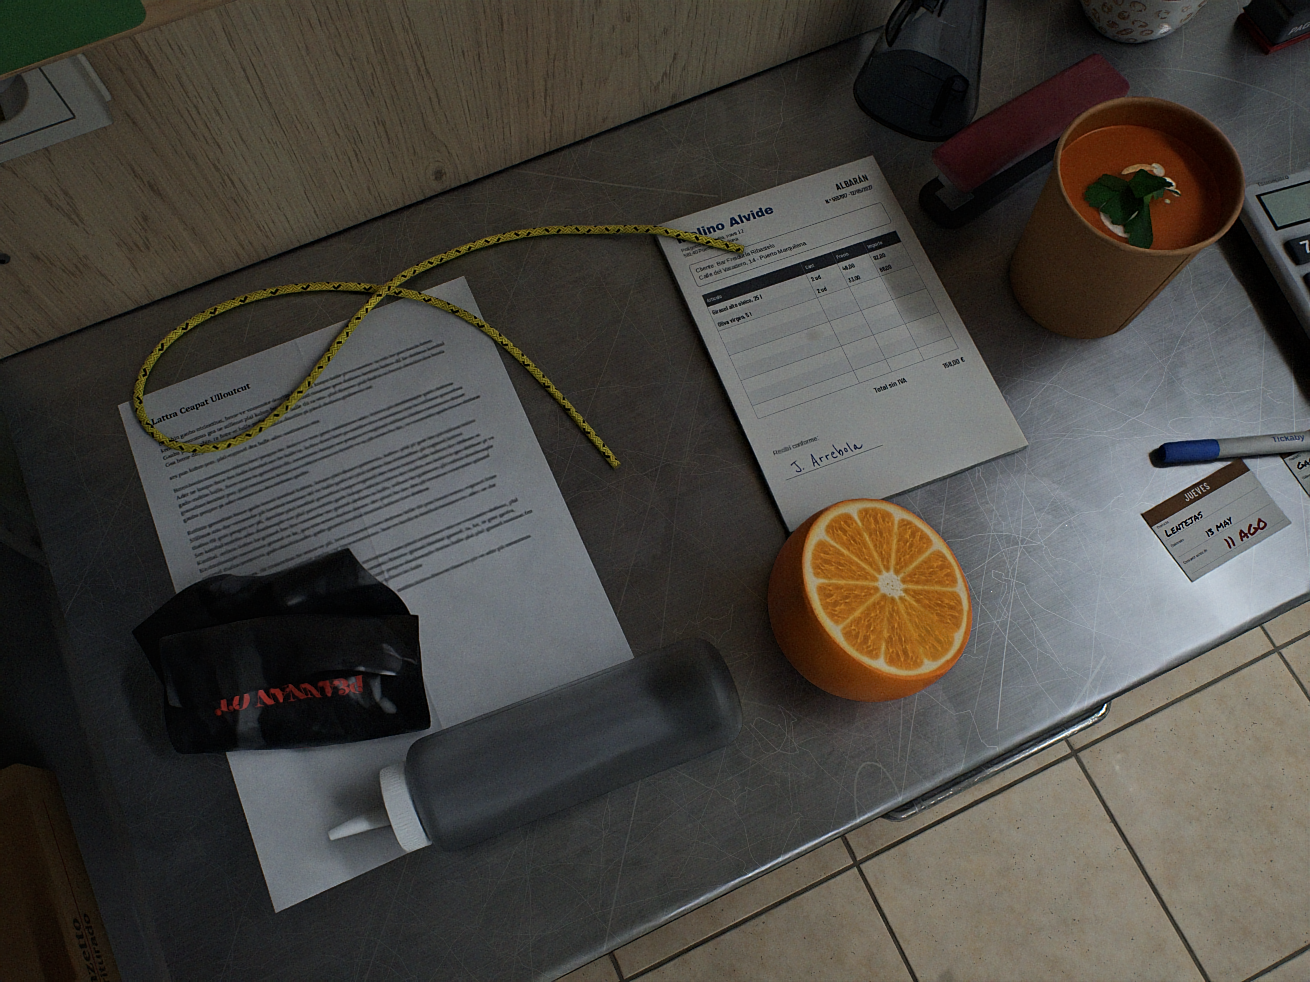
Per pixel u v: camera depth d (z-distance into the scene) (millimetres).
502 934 538
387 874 546
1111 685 582
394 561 601
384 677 552
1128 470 624
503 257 667
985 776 672
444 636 587
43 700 793
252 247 649
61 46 194
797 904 1278
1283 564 606
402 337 647
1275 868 1297
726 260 659
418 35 564
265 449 622
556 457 623
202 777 562
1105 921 1275
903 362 637
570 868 548
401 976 531
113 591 594
